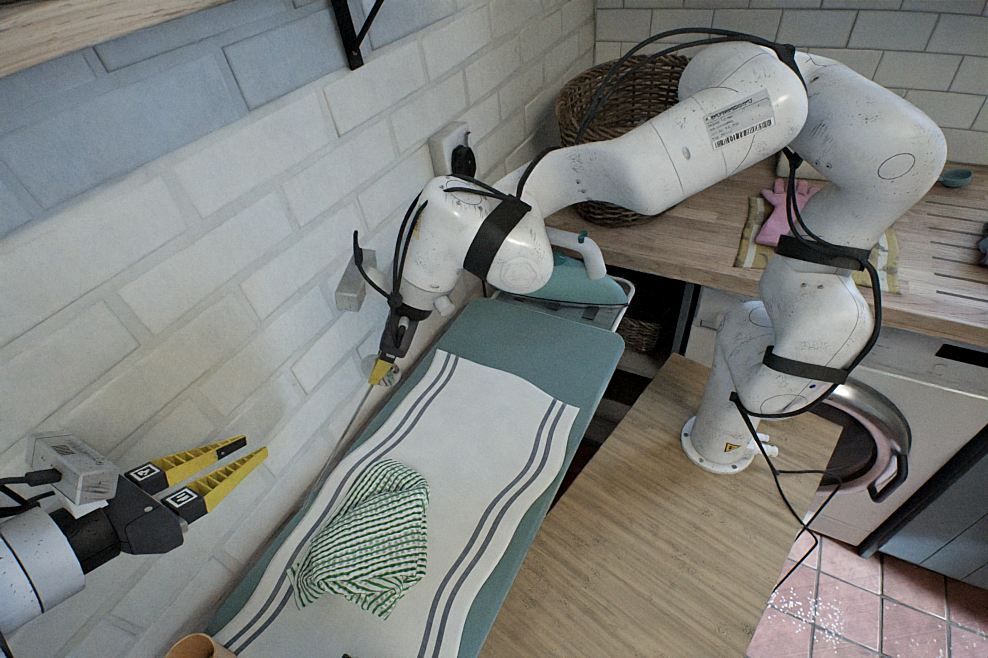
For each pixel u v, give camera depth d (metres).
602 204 1.050
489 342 0.909
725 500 0.799
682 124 0.428
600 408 1.630
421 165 0.824
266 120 0.555
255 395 0.651
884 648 1.225
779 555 0.729
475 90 0.902
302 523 0.689
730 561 0.731
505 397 0.813
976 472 0.989
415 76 0.749
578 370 0.838
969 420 0.961
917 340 0.901
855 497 1.257
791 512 0.773
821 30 1.090
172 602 0.620
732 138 0.418
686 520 0.783
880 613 1.282
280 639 0.585
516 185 0.543
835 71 0.471
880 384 1.004
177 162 0.484
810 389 0.575
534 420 0.774
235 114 0.522
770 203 1.069
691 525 0.776
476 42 0.865
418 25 0.725
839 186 0.472
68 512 0.374
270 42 0.533
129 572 0.556
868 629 1.258
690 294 1.061
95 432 0.483
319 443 0.791
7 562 0.327
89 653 0.537
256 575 0.644
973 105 1.048
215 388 0.590
